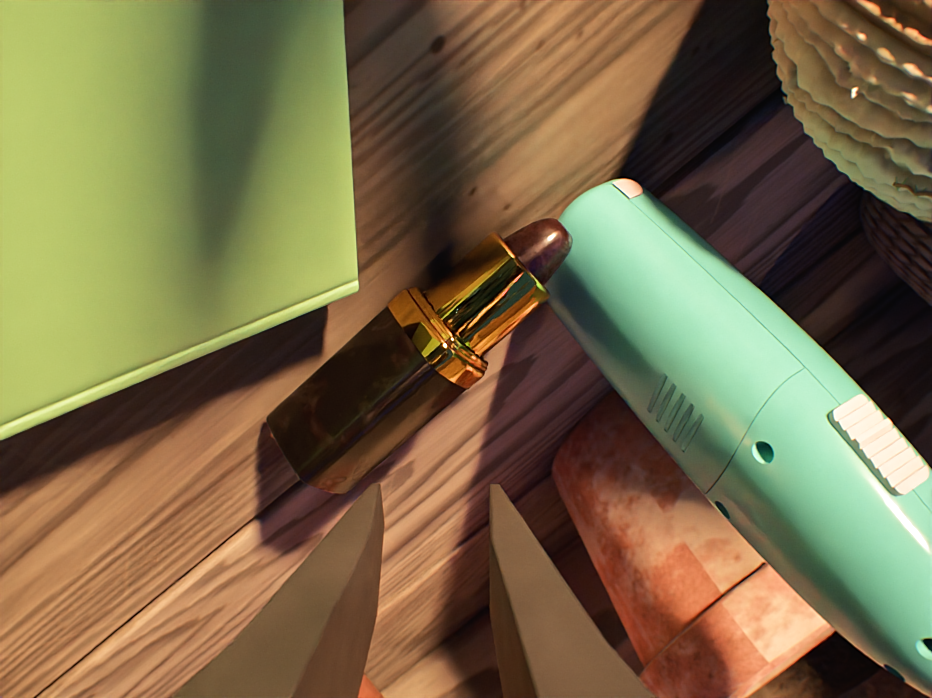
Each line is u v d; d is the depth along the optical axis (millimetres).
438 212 161
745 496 156
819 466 142
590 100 161
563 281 183
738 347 152
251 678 94
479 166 158
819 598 151
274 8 99
